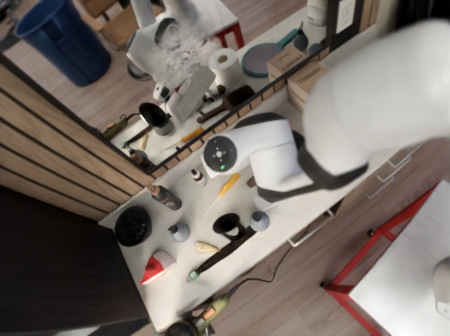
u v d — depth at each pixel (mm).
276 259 1464
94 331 767
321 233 1455
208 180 880
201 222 825
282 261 1451
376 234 1193
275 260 1463
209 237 798
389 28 1014
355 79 219
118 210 845
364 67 211
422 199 752
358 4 765
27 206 584
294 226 744
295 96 846
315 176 339
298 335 1276
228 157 454
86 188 710
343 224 1442
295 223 747
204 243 789
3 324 344
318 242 1440
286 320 1321
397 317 562
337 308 1279
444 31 160
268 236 752
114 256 803
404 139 213
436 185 672
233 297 1440
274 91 869
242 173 857
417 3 768
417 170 1442
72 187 669
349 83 226
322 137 285
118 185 769
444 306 531
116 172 724
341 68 243
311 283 1364
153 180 848
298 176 397
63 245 618
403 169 1468
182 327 664
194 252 791
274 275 1397
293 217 755
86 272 631
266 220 715
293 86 813
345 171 310
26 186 579
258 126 470
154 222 870
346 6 738
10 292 399
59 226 651
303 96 798
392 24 1003
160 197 748
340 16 760
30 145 512
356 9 779
